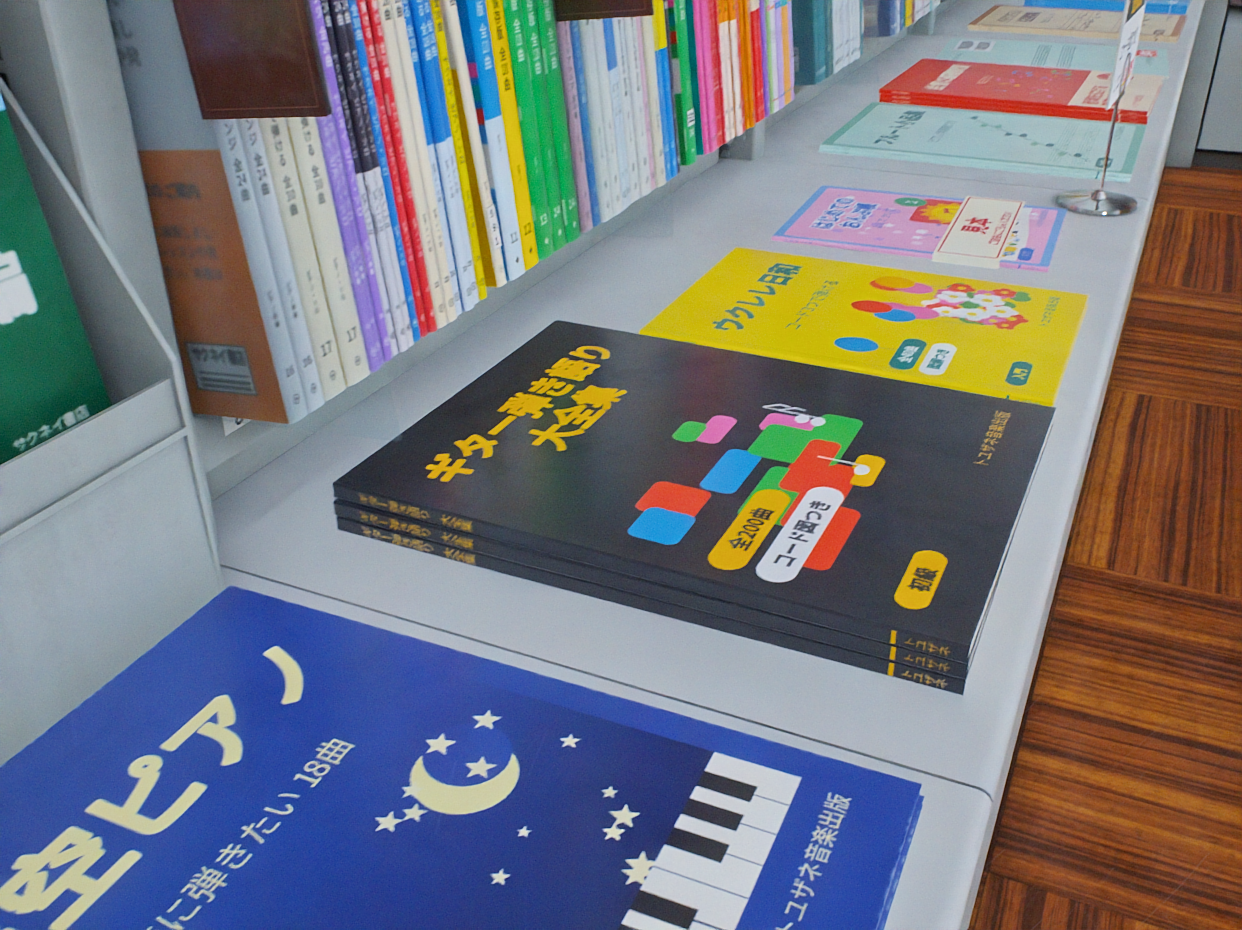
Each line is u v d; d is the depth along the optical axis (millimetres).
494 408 639
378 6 553
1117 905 838
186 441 496
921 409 632
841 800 405
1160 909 834
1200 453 1416
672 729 436
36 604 442
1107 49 1673
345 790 412
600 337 722
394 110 570
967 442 599
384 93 565
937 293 818
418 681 462
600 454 592
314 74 433
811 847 387
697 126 922
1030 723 1004
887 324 771
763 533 527
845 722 457
